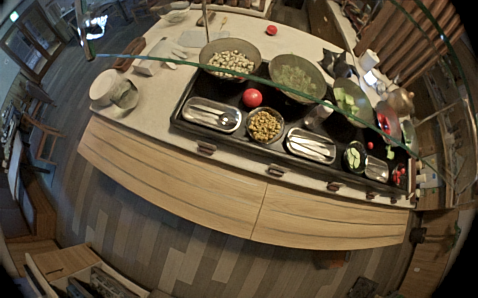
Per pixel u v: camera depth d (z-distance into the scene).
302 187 0.514
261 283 0.897
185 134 0.530
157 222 1.095
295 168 0.490
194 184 0.519
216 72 0.513
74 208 1.042
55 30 1.680
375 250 0.868
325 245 0.423
